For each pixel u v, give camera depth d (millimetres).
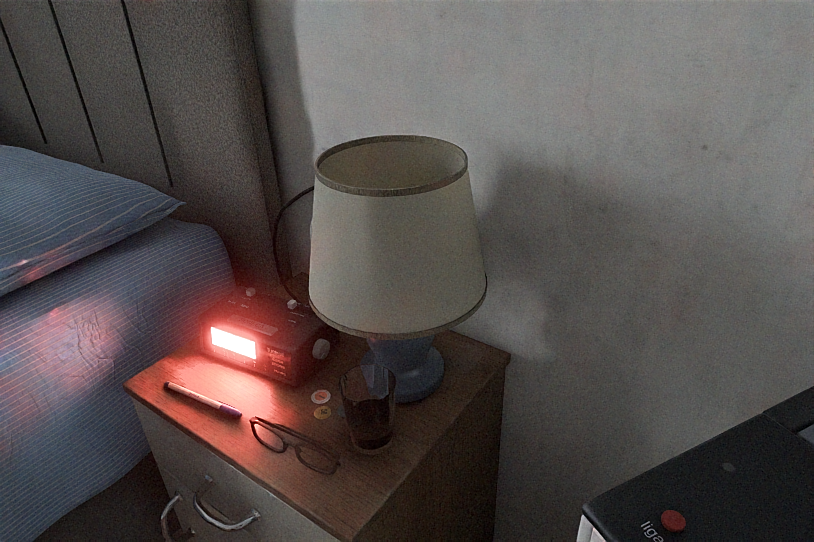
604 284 751
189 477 868
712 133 597
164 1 916
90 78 1158
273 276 1102
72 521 952
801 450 486
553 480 978
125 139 1193
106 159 1281
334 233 642
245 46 884
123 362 947
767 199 594
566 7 626
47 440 858
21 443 828
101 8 1022
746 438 498
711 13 551
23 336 814
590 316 786
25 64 1315
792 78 537
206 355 903
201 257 1024
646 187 662
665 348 741
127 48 1030
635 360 775
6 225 845
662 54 592
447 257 647
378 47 794
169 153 1114
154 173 1185
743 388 702
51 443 864
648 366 768
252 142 964
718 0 543
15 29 1259
